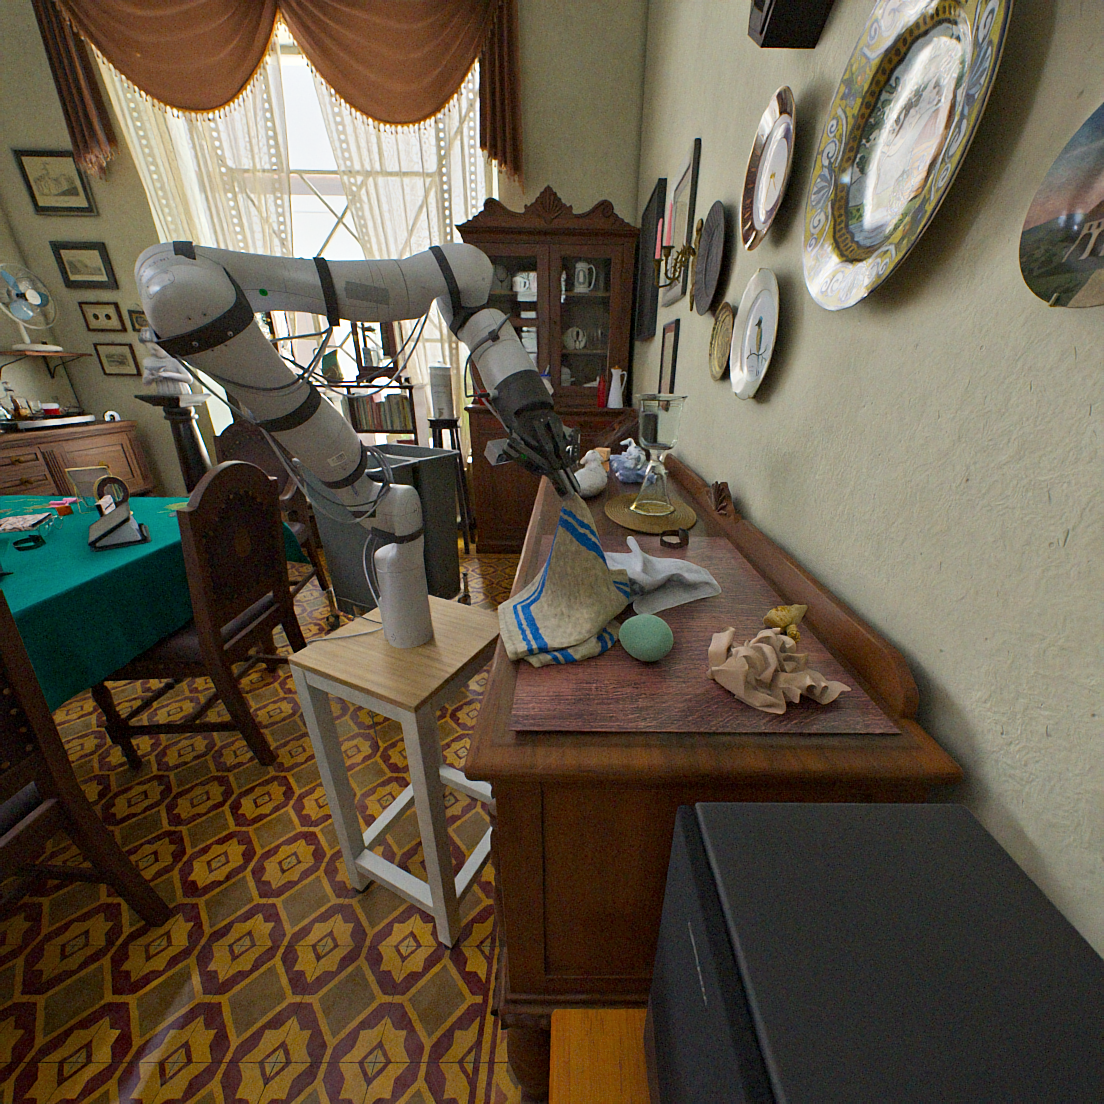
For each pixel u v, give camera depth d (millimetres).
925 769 446
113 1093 854
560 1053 426
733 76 1190
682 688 540
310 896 1173
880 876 265
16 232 3002
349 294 547
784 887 258
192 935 1090
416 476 2090
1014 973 223
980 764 456
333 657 906
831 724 489
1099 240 346
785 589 780
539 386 598
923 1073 191
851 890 258
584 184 2917
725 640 566
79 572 1197
